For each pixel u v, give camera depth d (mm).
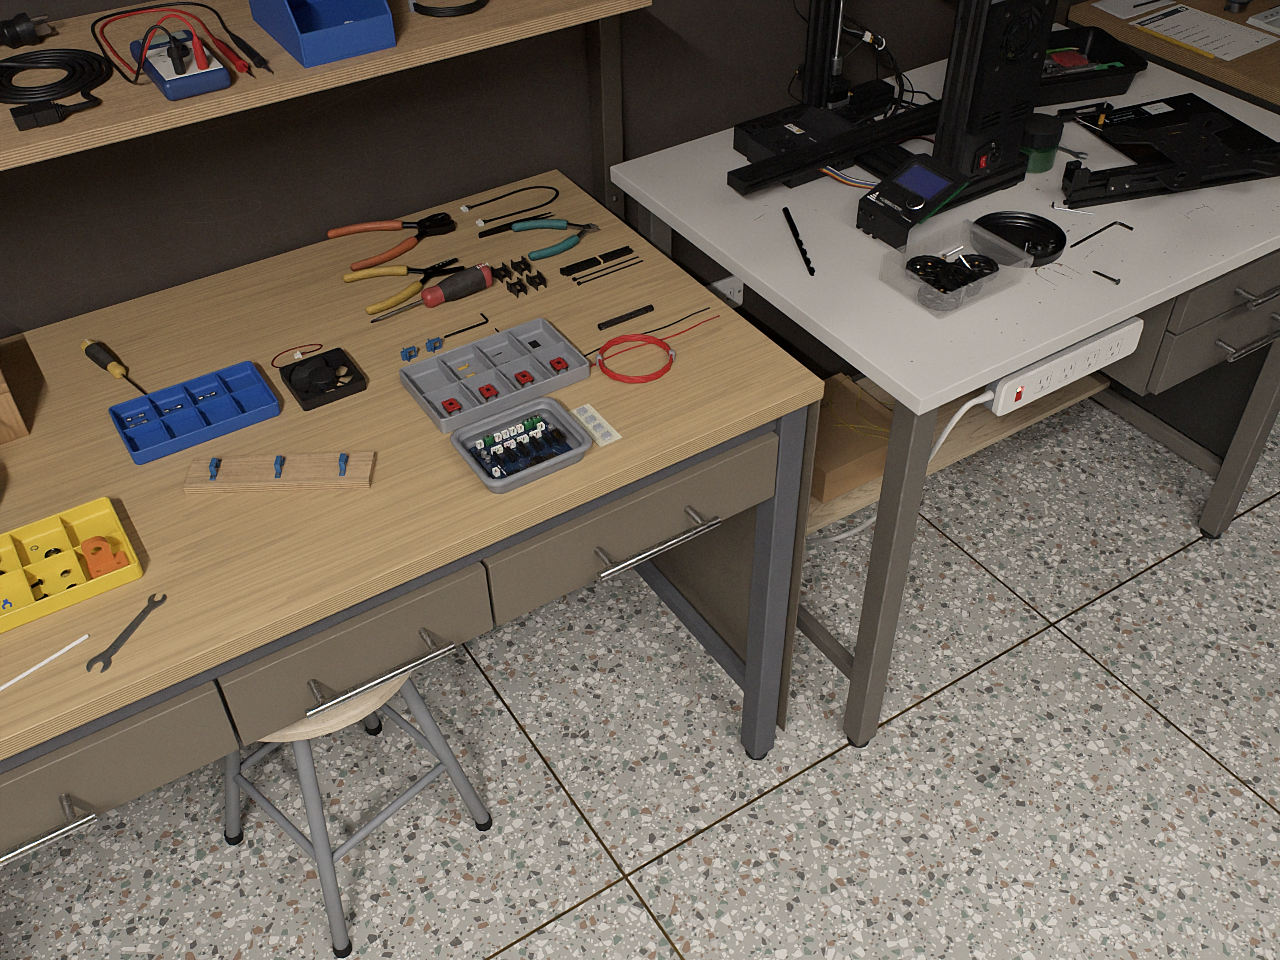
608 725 2027
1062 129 1813
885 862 1835
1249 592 2231
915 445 1551
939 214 1763
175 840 1880
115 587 1232
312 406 1443
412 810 1912
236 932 1768
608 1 1431
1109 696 2060
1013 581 2258
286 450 1390
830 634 1966
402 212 1788
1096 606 2210
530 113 1813
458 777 1791
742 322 1568
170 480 1355
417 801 1924
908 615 2199
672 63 1904
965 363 1496
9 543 1272
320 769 1971
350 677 1321
